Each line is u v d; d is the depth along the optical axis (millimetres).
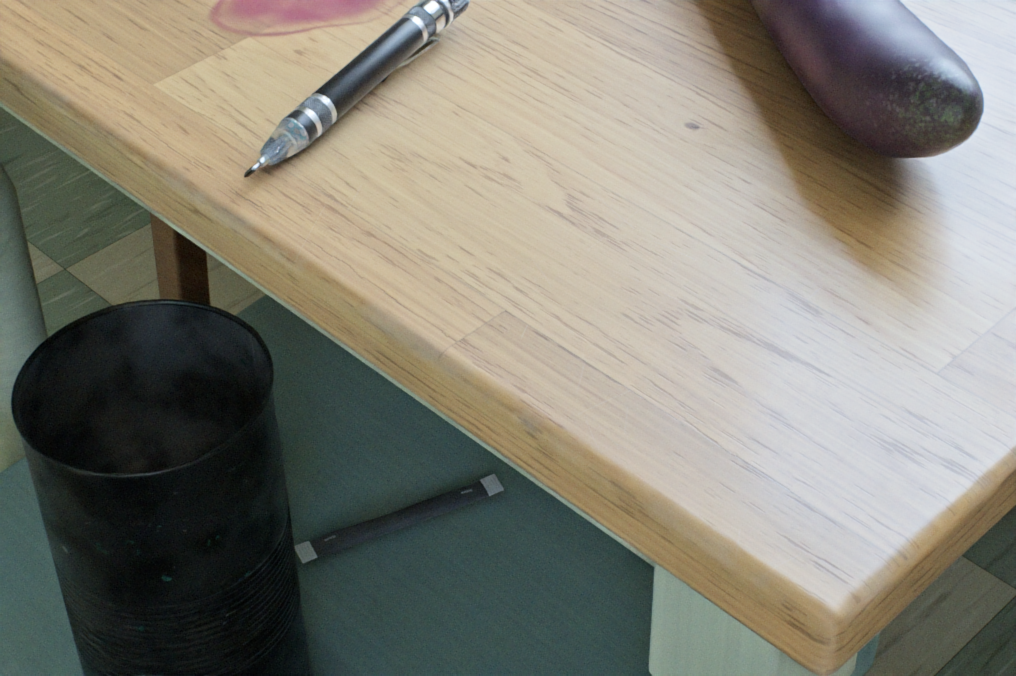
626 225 602
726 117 649
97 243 1833
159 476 663
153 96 668
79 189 1905
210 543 695
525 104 658
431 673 838
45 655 851
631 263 586
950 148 585
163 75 679
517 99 661
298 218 609
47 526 710
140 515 674
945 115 572
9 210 991
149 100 666
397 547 899
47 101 675
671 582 606
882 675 1394
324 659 846
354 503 923
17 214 1001
